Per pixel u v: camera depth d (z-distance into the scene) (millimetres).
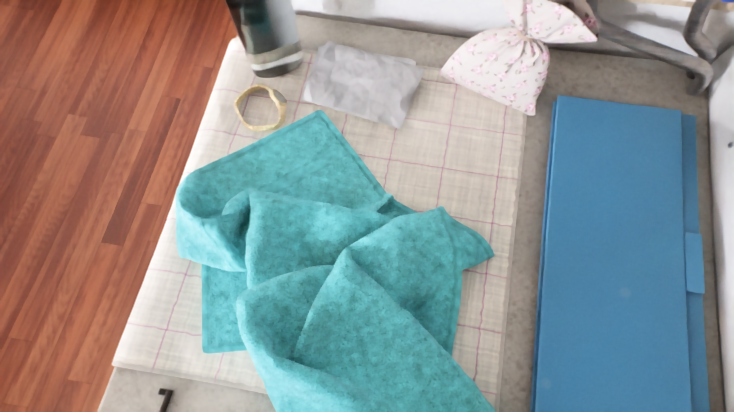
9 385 1367
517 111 604
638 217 536
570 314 500
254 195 535
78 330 1414
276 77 628
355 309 476
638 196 544
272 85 624
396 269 498
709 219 552
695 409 475
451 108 607
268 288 477
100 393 1354
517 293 526
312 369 447
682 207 539
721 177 555
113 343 1399
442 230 518
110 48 1762
